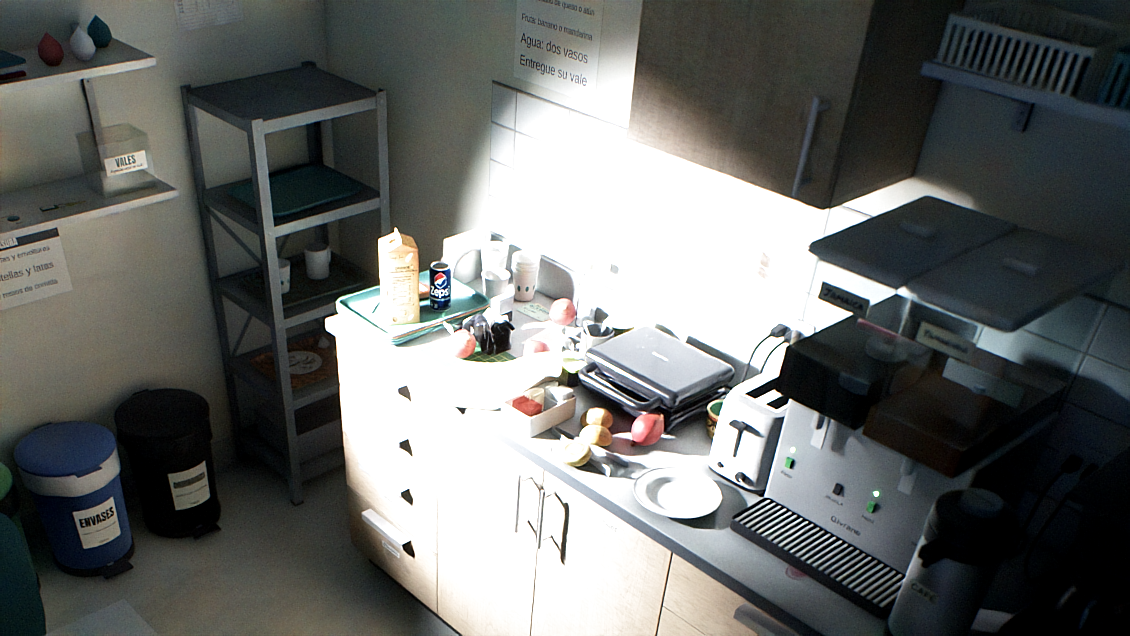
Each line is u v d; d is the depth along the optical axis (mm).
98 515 3309
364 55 3203
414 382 2675
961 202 2024
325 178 3381
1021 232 1872
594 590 2507
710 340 2623
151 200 2939
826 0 1755
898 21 1765
